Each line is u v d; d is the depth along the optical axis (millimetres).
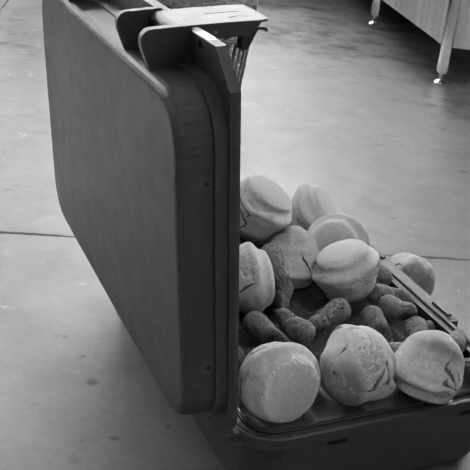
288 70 2215
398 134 1830
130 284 751
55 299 1058
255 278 867
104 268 840
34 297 1057
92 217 849
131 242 720
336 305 883
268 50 2396
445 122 1961
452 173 1647
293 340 853
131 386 915
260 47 2419
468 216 1458
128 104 653
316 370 743
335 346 759
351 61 2398
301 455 739
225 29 618
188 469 806
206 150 570
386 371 746
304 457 742
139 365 953
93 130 778
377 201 1470
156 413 878
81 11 767
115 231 767
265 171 1536
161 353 696
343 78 2210
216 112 565
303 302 959
